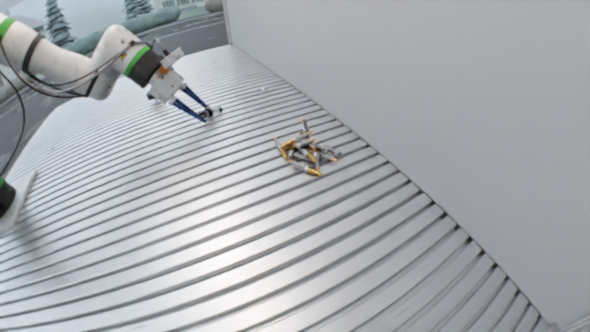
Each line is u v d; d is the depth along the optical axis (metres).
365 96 0.495
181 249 0.369
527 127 0.205
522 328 0.197
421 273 0.306
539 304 0.204
